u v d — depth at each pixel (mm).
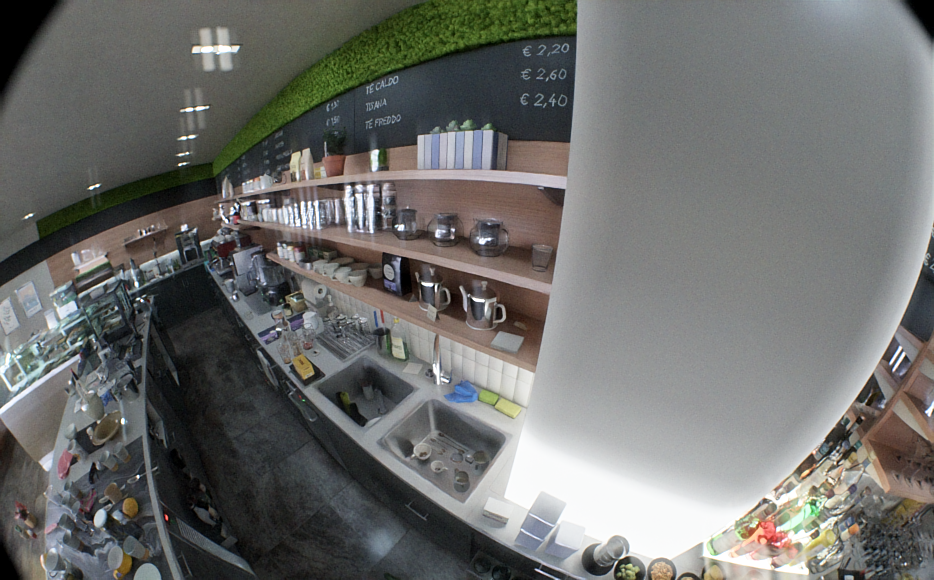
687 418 412
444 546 1273
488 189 924
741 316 306
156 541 362
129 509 360
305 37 736
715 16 144
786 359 274
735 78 180
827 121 121
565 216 407
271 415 2144
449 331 933
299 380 1294
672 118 259
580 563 638
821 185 166
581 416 546
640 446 491
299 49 831
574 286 447
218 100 1057
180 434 1292
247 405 2181
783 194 210
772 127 182
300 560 1122
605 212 371
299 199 1671
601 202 368
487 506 780
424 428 1338
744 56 155
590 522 685
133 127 699
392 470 939
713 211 282
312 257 1537
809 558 292
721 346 339
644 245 358
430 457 1264
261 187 1618
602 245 394
